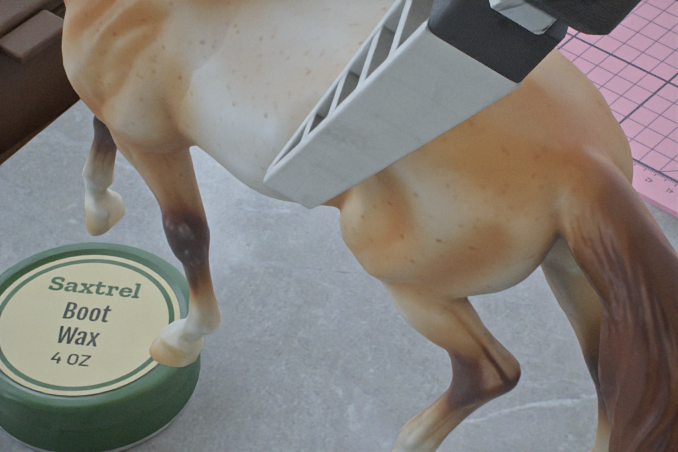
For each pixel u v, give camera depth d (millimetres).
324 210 817
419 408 739
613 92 861
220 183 831
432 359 756
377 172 365
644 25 893
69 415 706
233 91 407
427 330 418
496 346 421
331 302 779
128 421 717
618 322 384
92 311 739
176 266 796
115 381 714
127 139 440
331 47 394
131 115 432
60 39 1038
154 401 715
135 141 439
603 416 447
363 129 352
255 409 741
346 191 402
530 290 781
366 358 757
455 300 413
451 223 382
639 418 391
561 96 387
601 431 451
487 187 379
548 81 388
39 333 732
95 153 506
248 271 793
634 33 889
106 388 711
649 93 859
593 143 385
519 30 310
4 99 1024
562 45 885
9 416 723
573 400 739
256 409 741
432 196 380
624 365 389
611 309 383
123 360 721
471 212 380
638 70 871
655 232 379
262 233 809
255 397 745
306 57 396
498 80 320
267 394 746
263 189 416
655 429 389
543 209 381
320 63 394
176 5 410
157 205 822
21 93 1033
